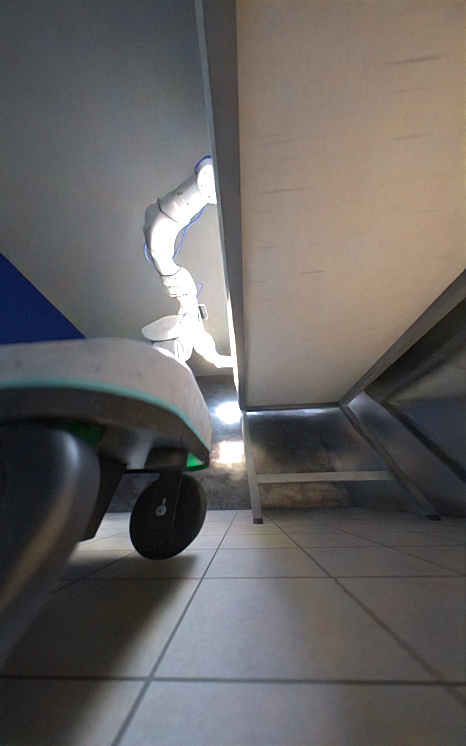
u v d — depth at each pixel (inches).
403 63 10.45
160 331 24.75
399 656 4.88
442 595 7.67
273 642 5.46
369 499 49.49
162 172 46.70
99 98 37.89
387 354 31.54
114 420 6.37
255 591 8.39
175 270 29.86
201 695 4.06
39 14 31.23
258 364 34.14
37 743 3.33
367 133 12.45
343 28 9.62
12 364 8.12
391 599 7.48
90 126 40.71
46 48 33.59
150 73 35.79
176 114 39.68
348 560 11.94
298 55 10.19
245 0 9.03
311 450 73.13
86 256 62.41
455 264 19.82
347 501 57.63
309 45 9.97
